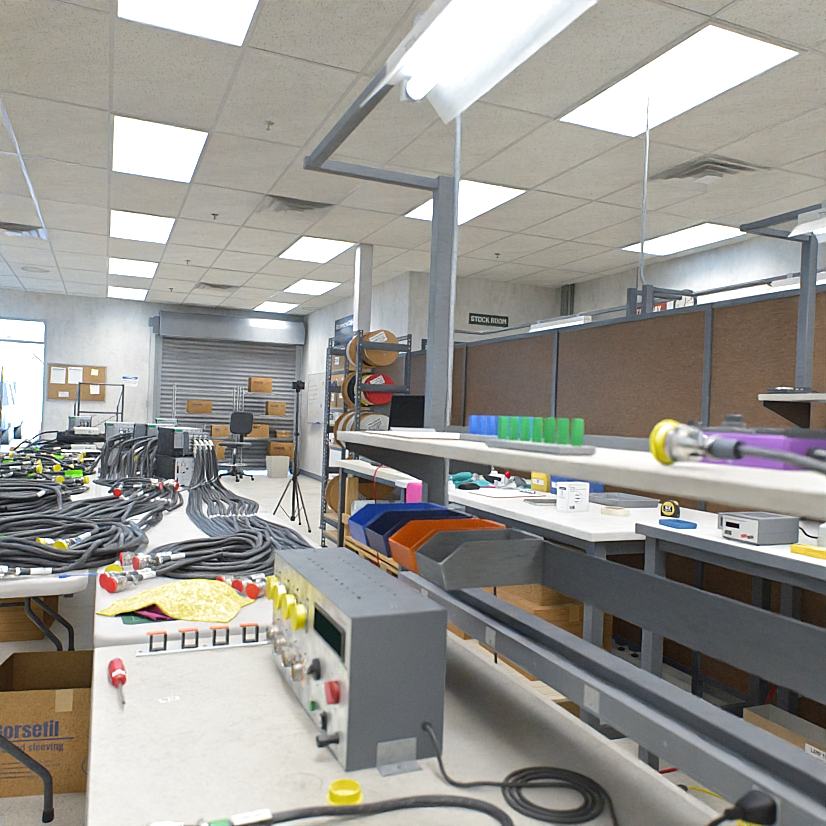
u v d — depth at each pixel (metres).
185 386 13.154
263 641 1.559
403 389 5.959
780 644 0.792
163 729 1.132
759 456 0.664
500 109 4.273
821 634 0.748
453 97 1.079
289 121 4.568
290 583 1.344
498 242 7.517
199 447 4.355
